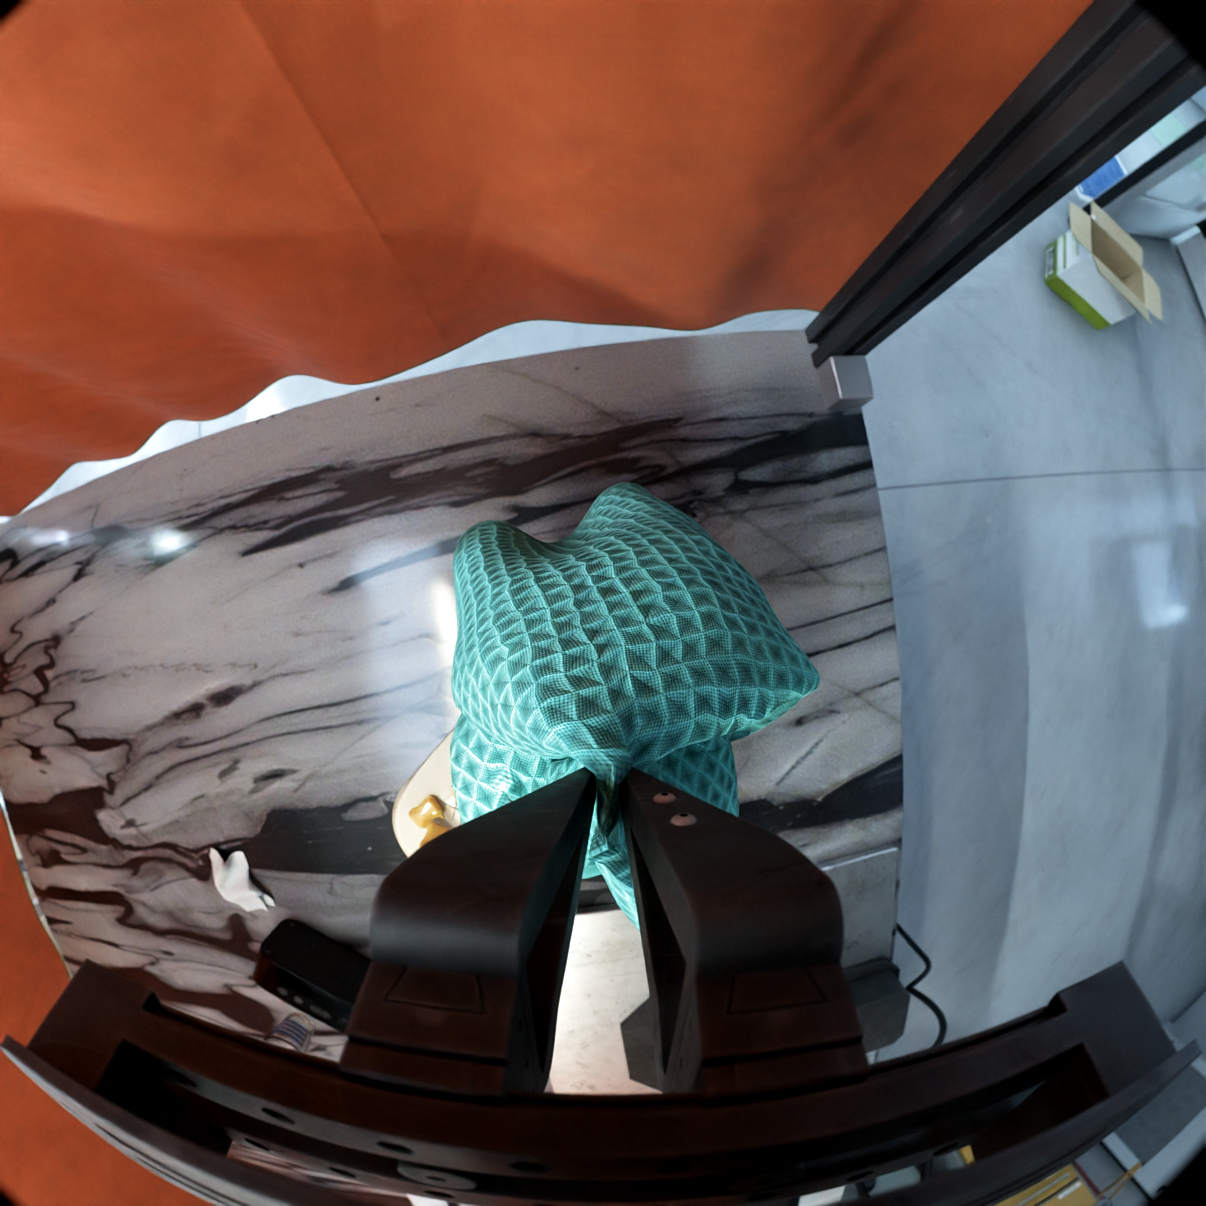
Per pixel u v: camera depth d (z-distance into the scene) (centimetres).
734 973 6.1
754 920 6.2
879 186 26.8
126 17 6.7
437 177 25.5
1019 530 121.2
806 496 48.2
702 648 16.6
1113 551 120.9
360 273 31.3
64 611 49.3
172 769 49.8
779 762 49.1
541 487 48.4
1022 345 119.1
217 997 51.0
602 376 48.0
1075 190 115.5
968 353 119.6
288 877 50.0
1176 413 118.4
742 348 47.8
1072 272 105.4
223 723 49.5
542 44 16.2
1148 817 123.8
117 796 50.1
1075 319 118.2
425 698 49.2
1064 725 122.9
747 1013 5.5
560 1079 49.3
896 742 48.9
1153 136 110.6
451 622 48.9
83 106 9.4
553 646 16.7
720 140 22.3
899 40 13.6
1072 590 121.5
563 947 9.7
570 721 13.7
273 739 49.5
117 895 50.7
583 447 48.3
